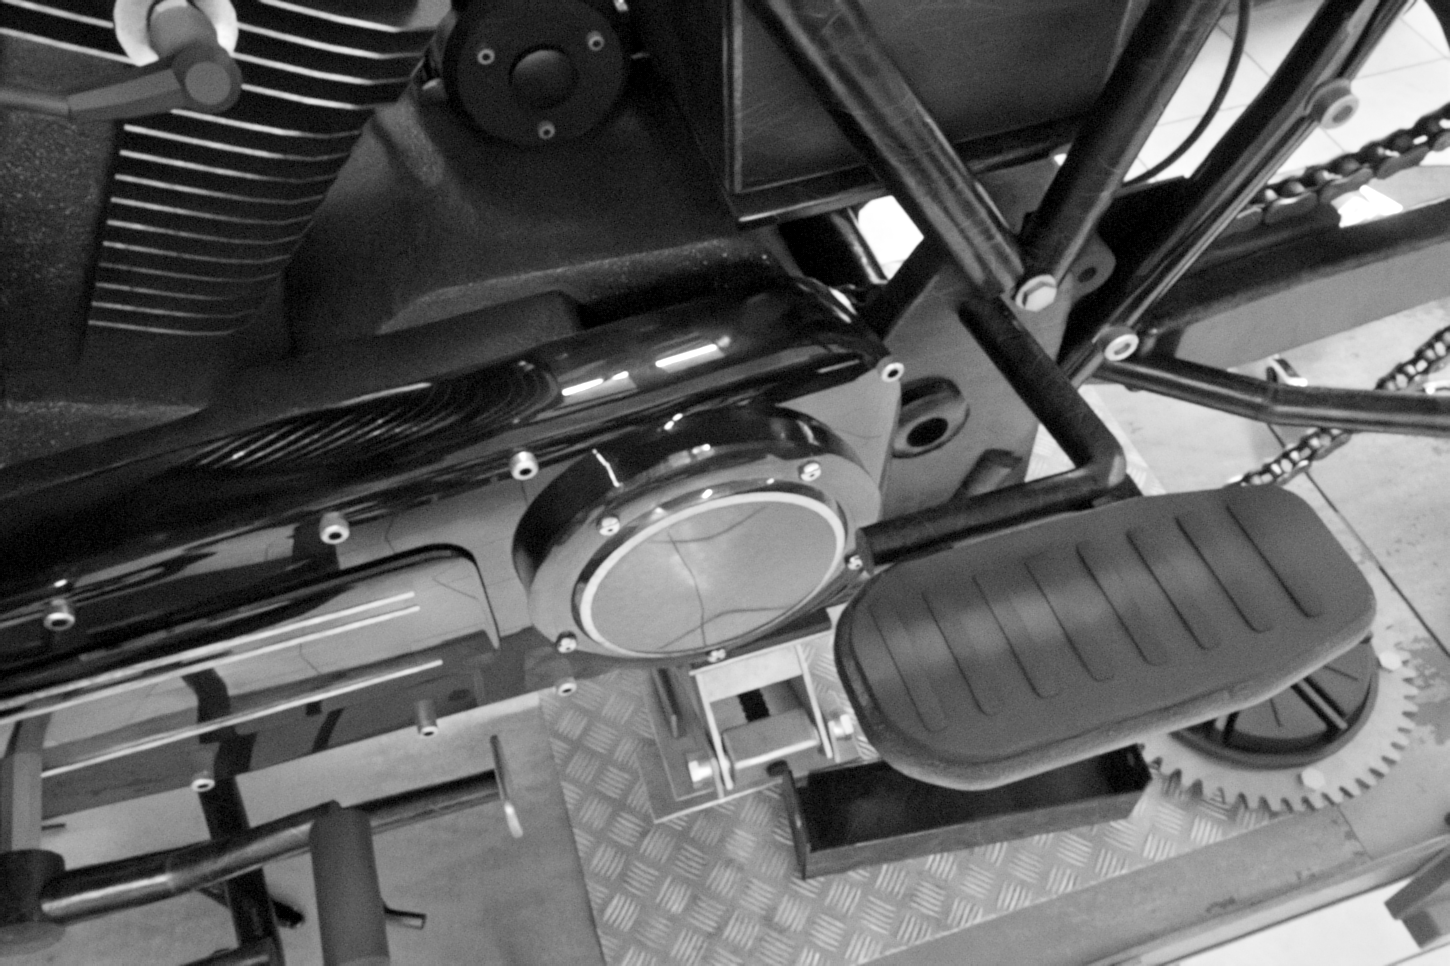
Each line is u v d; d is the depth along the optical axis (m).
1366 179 0.654
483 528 0.534
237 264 0.545
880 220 2.486
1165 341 0.643
